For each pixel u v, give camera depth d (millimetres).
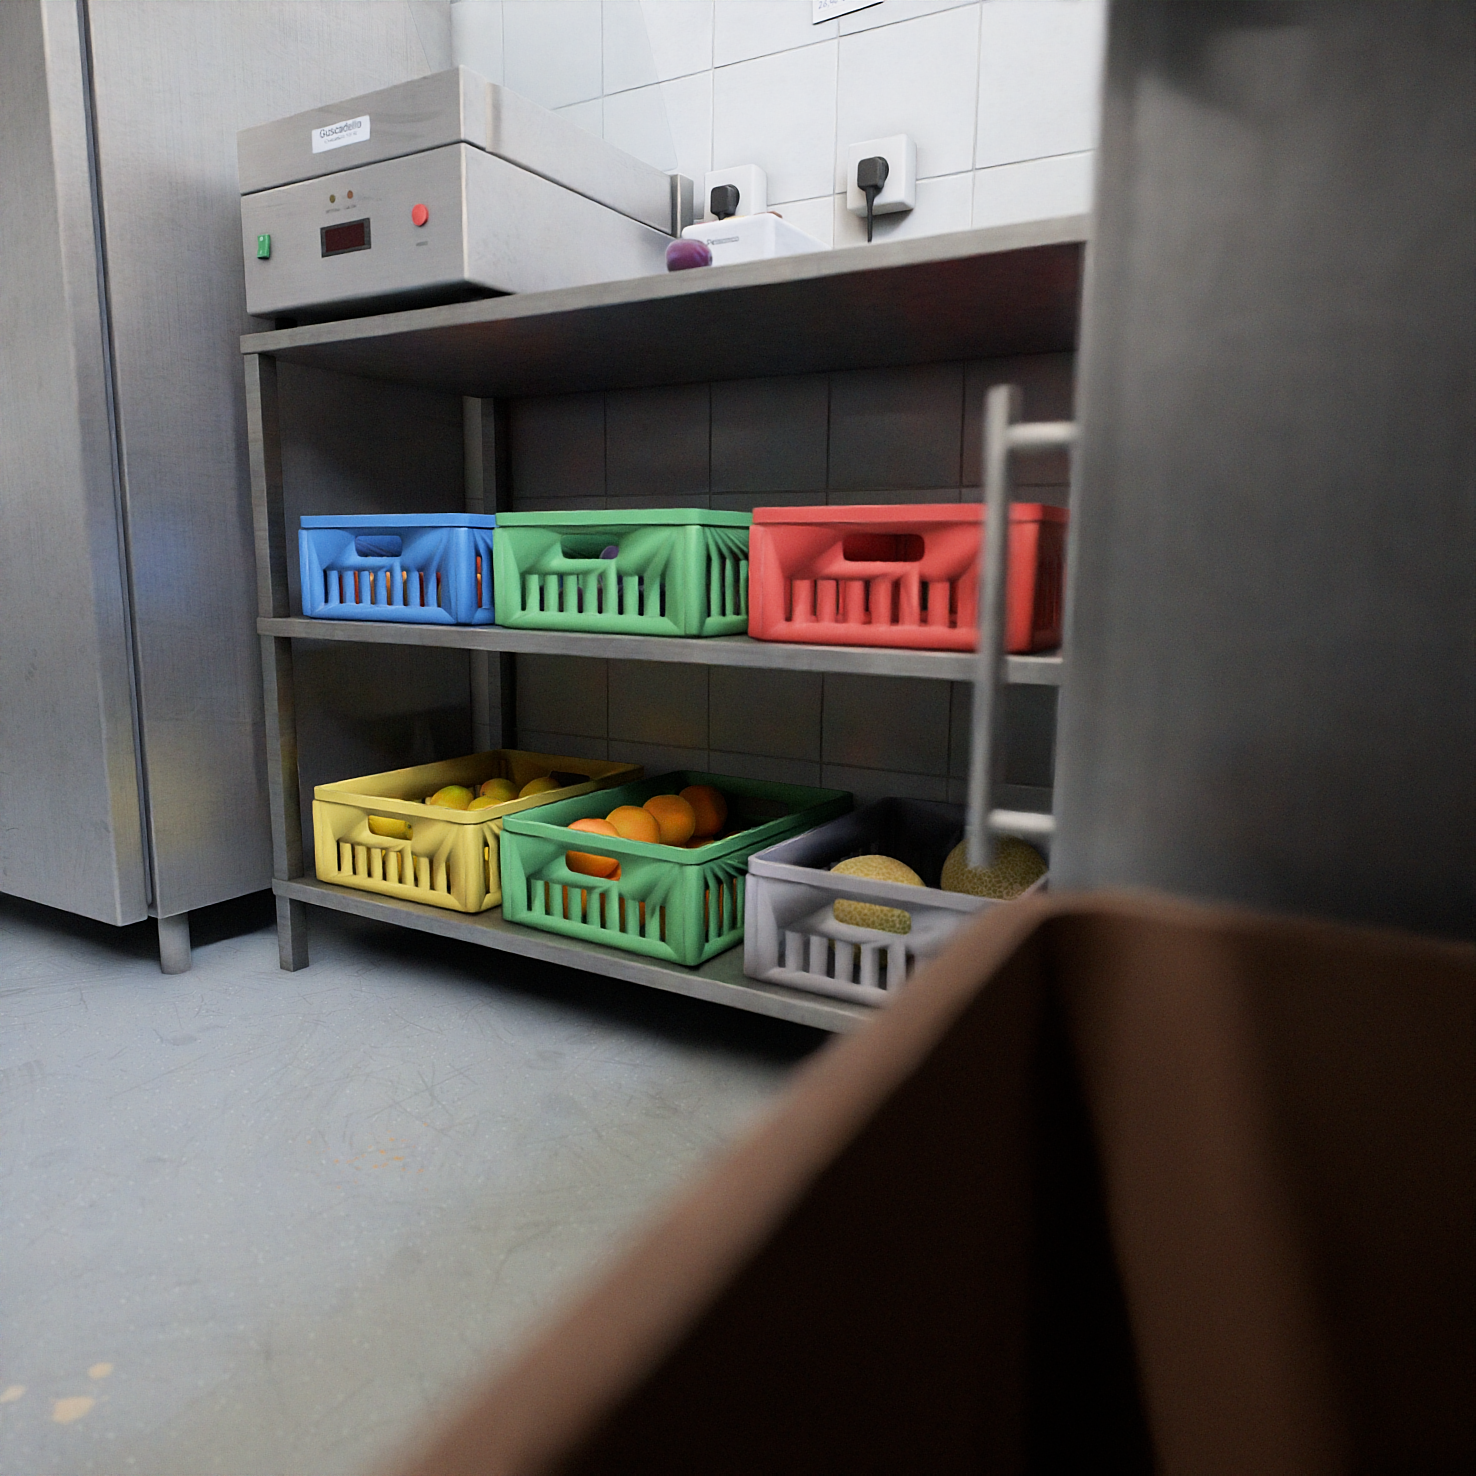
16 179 1395
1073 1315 358
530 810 1457
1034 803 1532
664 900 1290
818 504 1638
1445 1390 314
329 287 1389
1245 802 377
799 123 1574
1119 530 386
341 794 1552
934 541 1069
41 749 1547
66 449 1419
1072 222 943
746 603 1301
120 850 1498
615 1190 1078
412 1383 823
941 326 1282
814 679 1680
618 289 1183
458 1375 831
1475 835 345
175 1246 983
